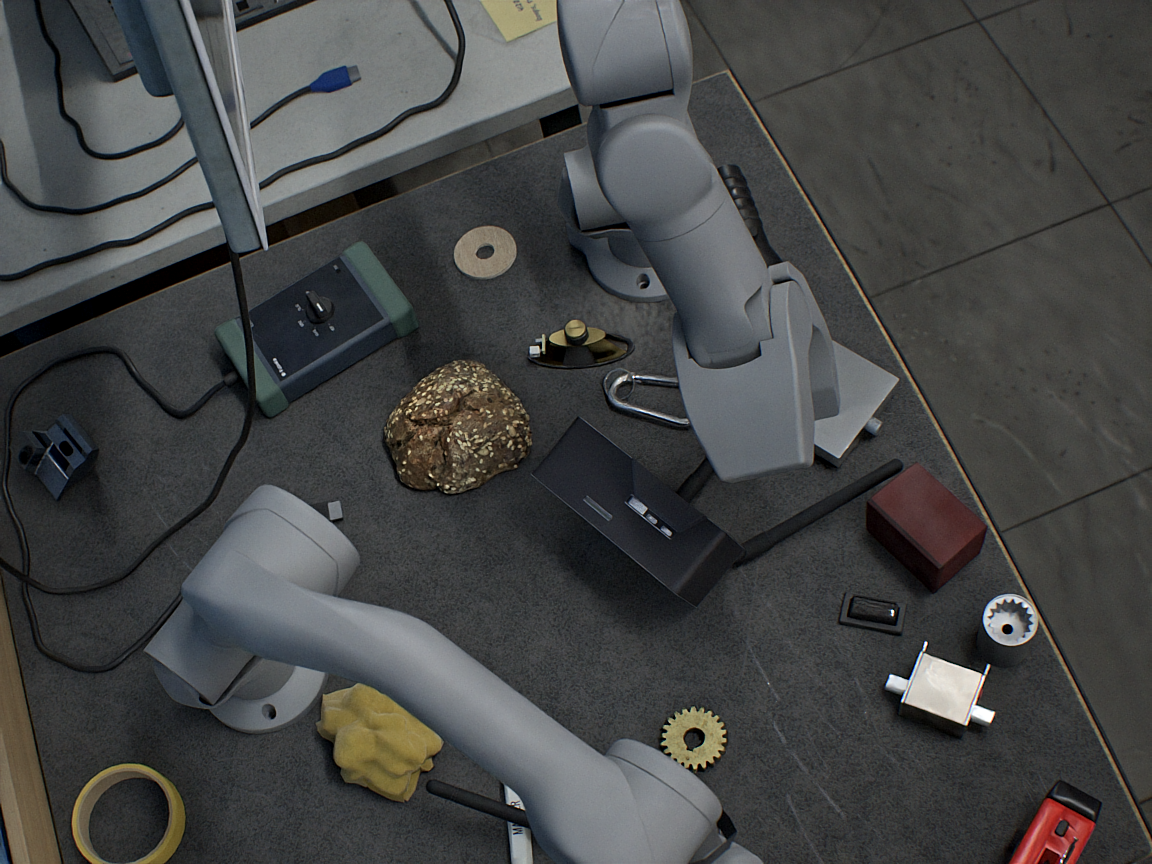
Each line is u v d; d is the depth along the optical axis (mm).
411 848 1152
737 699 1143
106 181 1500
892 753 1095
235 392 1375
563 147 1411
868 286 2176
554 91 1418
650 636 1182
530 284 1352
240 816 1196
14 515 1367
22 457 1376
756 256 972
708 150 1371
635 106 905
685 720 1136
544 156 1411
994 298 2118
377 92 1468
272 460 1334
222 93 811
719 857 780
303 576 790
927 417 1206
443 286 1373
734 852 785
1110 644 1861
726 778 1118
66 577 1331
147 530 1333
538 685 1186
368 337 1333
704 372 1002
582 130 1415
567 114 1471
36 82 1591
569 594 1214
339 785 1188
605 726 1159
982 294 2126
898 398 1219
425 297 1372
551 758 745
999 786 1063
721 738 1123
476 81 1445
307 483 1316
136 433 1381
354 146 1439
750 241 968
